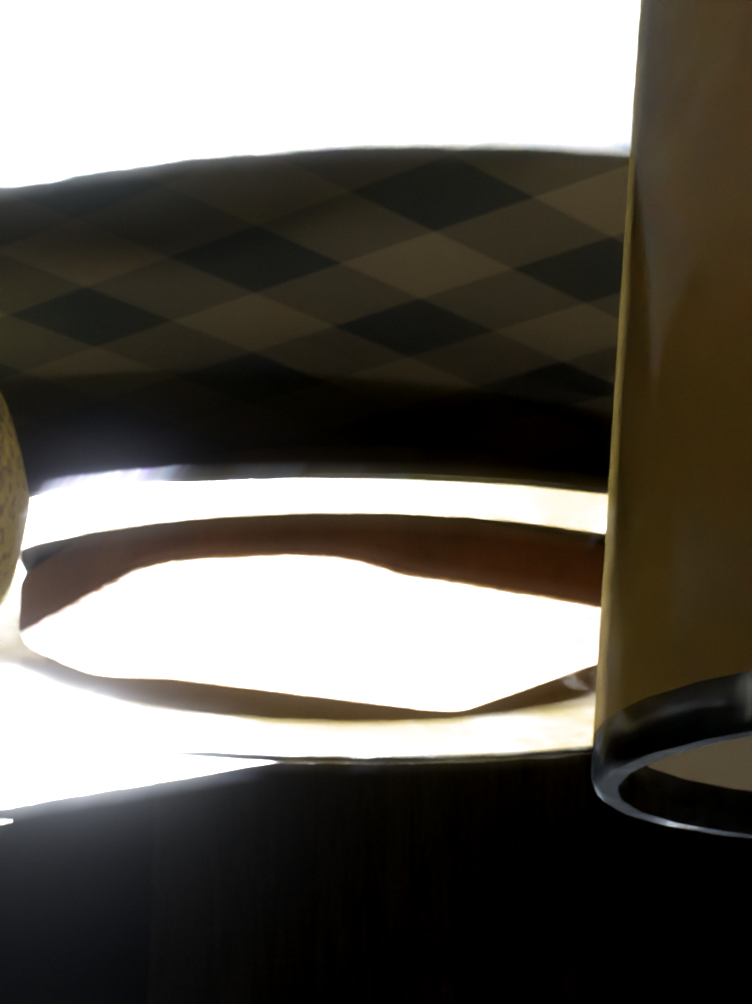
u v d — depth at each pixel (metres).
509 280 0.333
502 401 0.382
